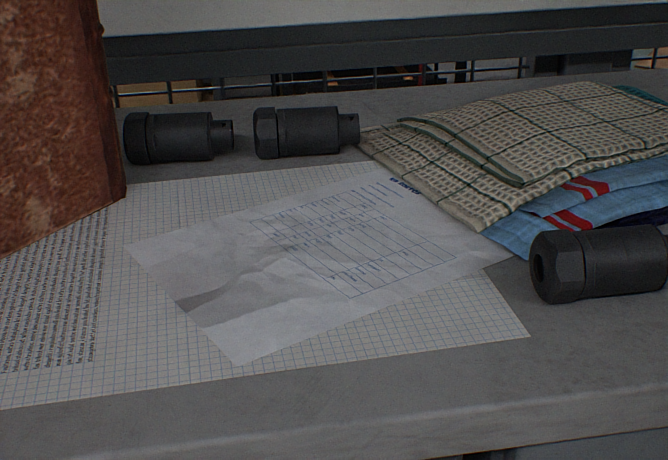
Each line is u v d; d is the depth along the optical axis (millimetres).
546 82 758
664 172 499
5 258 483
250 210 532
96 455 336
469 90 742
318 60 730
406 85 2626
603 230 423
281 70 729
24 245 493
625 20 763
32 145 479
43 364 390
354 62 737
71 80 491
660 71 780
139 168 600
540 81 761
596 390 365
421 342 399
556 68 811
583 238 416
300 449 350
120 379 379
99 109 515
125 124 588
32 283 457
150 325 418
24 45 458
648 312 418
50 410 361
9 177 471
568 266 408
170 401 364
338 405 359
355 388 370
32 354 398
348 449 355
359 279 452
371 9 685
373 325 413
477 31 745
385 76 799
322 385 372
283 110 599
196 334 410
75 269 470
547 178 508
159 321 421
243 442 344
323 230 505
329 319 418
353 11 683
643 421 376
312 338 404
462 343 398
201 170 594
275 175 582
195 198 551
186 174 588
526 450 390
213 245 491
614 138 534
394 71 2715
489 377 374
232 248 487
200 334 409
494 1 699
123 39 698
